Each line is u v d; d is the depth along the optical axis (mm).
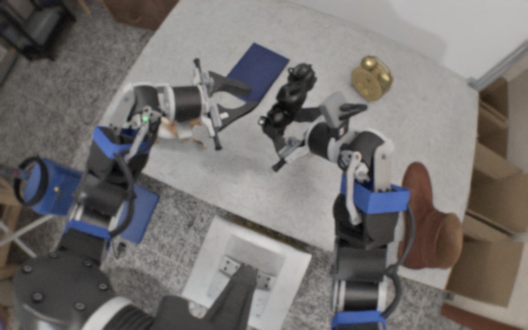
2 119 1498
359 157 322
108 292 209
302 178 687
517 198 988
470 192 1407
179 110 389
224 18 803
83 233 292
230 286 506
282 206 671
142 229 1309
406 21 694
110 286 224
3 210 1104
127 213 358
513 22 475
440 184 687
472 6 517
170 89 382
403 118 730
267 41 781
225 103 731
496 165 1072
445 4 563
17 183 721
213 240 889
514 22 472
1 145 1448
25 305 142
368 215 315
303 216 666
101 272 235
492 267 990
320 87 746
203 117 418
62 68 1586
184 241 1340
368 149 330
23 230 940
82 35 1653
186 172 687
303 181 686
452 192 682
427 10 616
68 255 230
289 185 683
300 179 687
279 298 848
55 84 1555
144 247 1327
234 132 713
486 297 938
